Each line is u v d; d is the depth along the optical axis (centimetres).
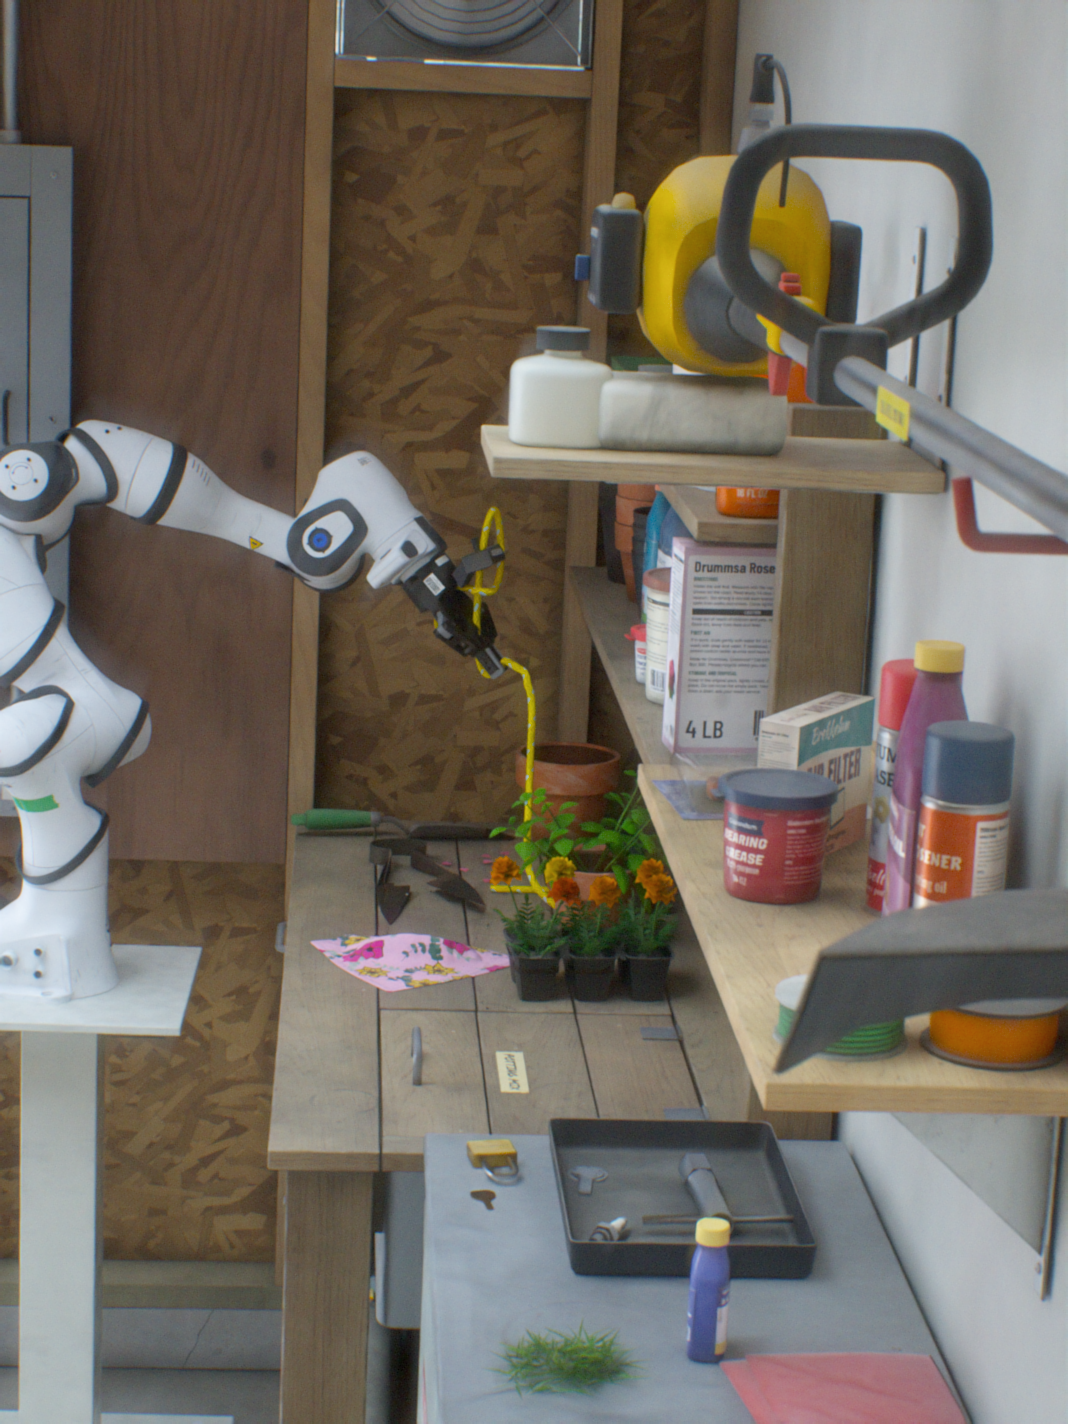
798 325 188.1
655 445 249.5
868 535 276.2
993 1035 191.0
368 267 406.1
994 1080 189.1
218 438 401.1
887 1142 264.1
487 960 347.3
